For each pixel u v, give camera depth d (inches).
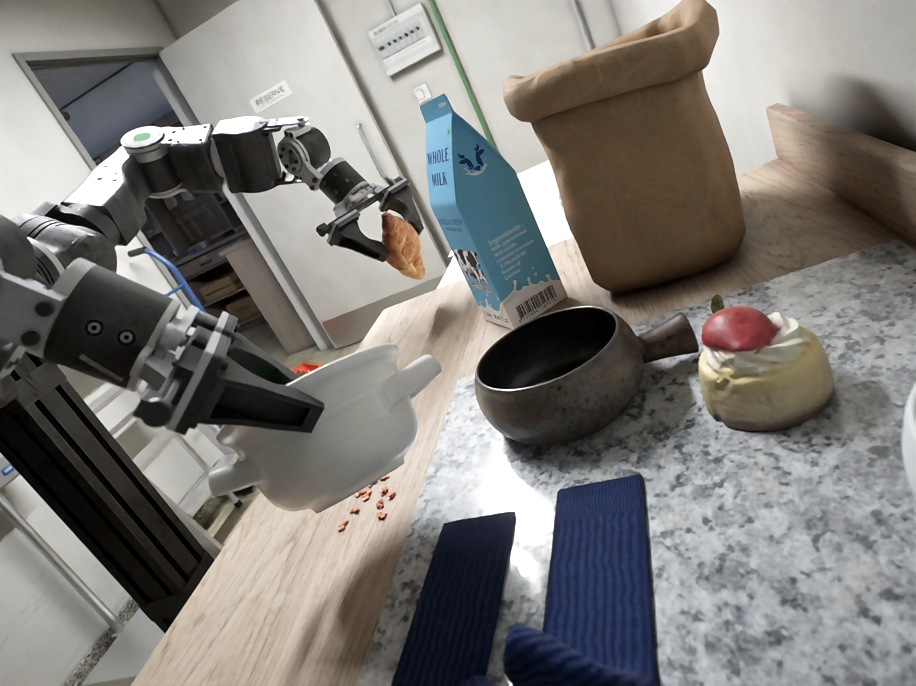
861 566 10.75
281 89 129.24
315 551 18.79
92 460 24.07
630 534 13.52
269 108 131.66
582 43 125.82
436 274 143.14
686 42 19.80
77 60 110.95
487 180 25.08
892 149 19.16
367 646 14.35
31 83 99.30
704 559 12.30
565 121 22.18
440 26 127.45
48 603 76.89
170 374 11.60
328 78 126.58
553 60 128.23
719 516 13.08
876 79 20.37
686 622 11.28
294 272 149.52
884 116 20.73
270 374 14.67
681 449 15.45
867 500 11.84
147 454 86.17
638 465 15.64
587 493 15.34
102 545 25.27
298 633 15.83
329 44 123.43
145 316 12.18
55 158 99.02
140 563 25.23
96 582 83.24
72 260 25.85
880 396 14.04
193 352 12.75
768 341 14.34
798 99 28.99
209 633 17.53
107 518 24.62
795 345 14.14
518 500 16.55
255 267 162.95
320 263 147.11
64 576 77.25
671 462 15.19
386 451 15.07
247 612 17.60
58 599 78.12
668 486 14.52
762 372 14.21
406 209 34.36
